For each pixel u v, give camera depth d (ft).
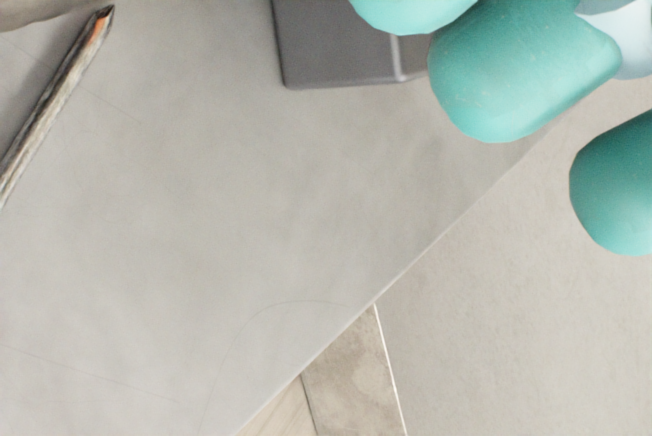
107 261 0.795
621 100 3.934
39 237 0.739
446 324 5.017
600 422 4.734
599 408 4.699
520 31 0.407
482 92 0.414
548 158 4.243
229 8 0.907
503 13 0.412
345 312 1.083
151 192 0.833
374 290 1.131
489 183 1.370
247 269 0.941
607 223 0.424
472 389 5.119
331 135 1.049
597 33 0.404
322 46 0.930
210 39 0.888
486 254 4.669
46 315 0.746
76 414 0.774
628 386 4.545
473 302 4.849
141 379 0.830
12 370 0.722
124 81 0.804
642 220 0.417
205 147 0.887
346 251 1.080
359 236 1.101
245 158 0.933
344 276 1.079
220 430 0.916
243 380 0.942
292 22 0.944
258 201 0.952
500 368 4.943
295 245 1.003
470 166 1.320
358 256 1.101
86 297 0.778
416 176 1.202
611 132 0.436
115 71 0.795
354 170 1.088
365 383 5.568
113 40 0.792
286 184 0.987
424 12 0.388
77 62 0.739
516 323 4.754
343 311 1.079
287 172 0.988
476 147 1.333
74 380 0.771
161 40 0.837
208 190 0.892
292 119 0.992
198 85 0.876
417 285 5.010
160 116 0.839
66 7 0.650
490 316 4.827
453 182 1.282
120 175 0.803
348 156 1.078
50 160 0.745
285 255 0.990
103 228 0.790
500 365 4.934
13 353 0.723
